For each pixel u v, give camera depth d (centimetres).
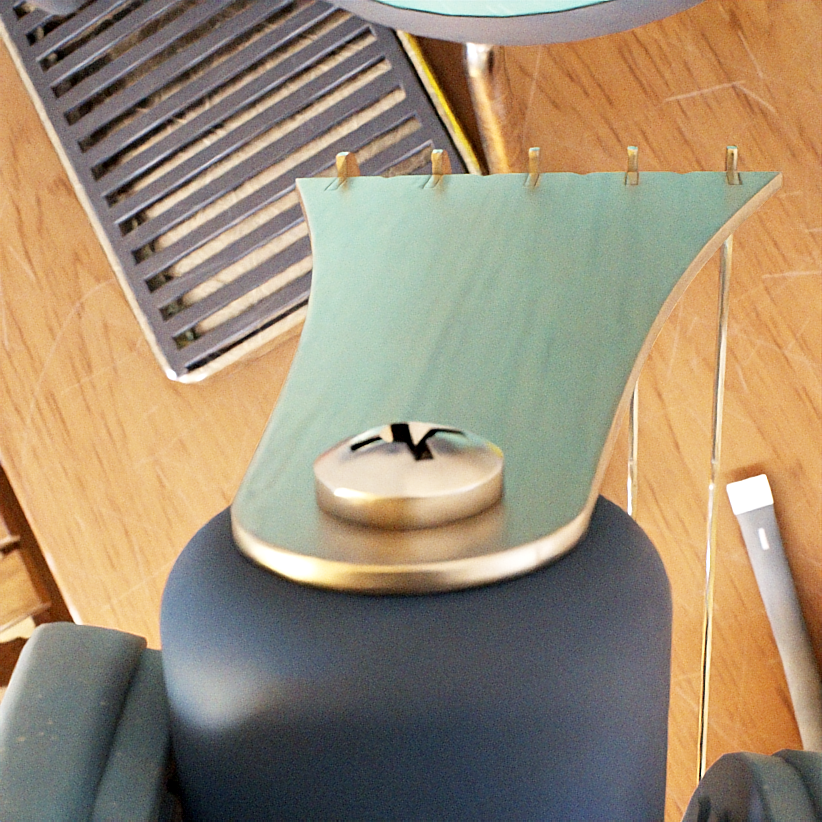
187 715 8.5
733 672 51.1
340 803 8.0
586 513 8.4
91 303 57.3
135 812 8.6
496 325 11.4
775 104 49.0
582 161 51.2
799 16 48.5
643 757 8.4
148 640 57.7
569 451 9.1
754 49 49.1
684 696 51.7
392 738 7.8
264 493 8.8
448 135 50.6
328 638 7.8
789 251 49.3
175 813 9.5
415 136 50.7
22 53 55.0
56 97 54.7
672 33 49.9
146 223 54.0
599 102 50.8
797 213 49.2
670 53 49.9
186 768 8.8
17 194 57.9
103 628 10.1
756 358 50.0
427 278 12.8
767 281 49.7
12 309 58.4
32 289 58.0
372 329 11.6
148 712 9.4
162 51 55.3
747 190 15.2
